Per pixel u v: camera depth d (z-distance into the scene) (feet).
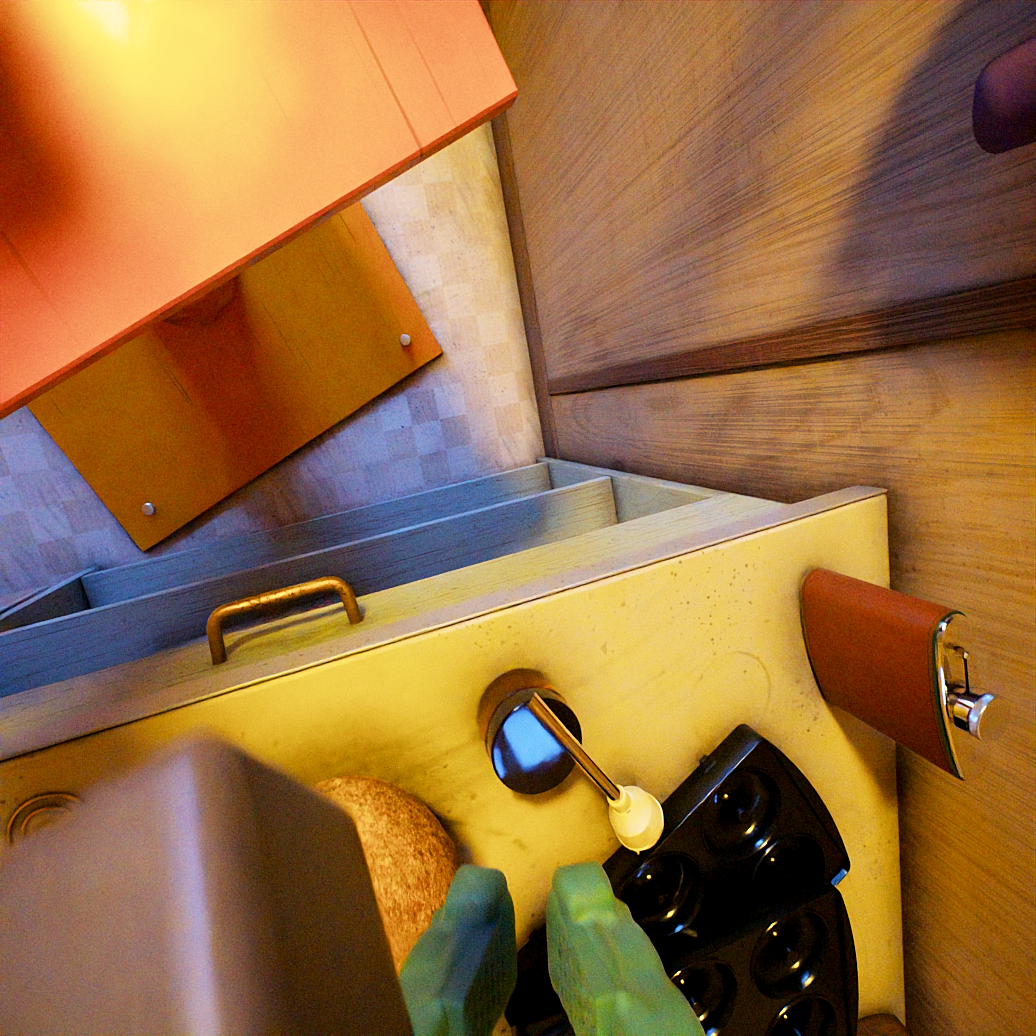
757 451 1.702
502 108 0.837
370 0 0.754
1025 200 0.928
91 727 0.914
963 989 1.405
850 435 1.363
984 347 1.036
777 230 1.440
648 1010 0.401
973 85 0.962
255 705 0.967
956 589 1.191
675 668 1.187
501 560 1.522
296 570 2.261
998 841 1.225
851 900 1.446
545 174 2.749
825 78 1.221
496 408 3.563
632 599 1.133
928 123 1.043
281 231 0.769
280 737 0.987
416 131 0.794
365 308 3.226
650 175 1.916
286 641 1.258
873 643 1.065
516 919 1.180
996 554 1.096
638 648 1.155
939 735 0.993
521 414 3.613
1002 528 1.075
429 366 3.413
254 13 0.722
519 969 1.159
